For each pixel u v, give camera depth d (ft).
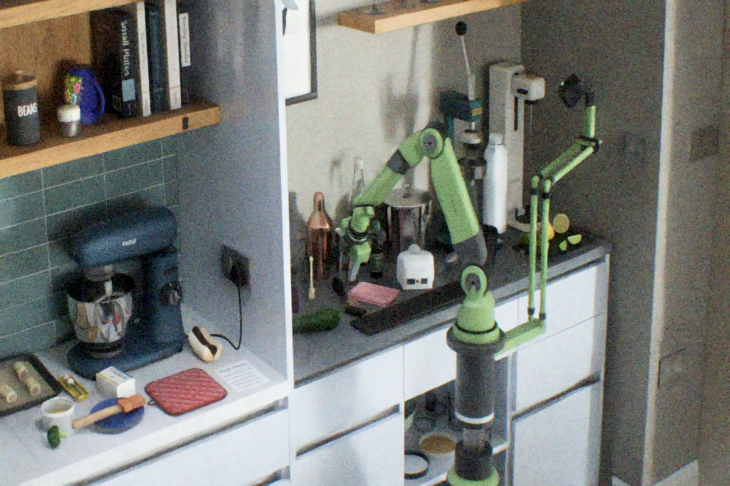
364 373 11.128
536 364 12.448
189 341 10.737
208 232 11.070
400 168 10.265
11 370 10.651
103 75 10.528
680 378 13.032
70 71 10.179
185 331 11.178
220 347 10.470
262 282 10.300
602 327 12.960
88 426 9.657
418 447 12.513
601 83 12.656
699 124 12.354
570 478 13.151
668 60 11.869
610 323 13.092
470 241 10.099
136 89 10.367
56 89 10.621
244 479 10.131
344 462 11.207
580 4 12.743
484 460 10.488
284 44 11.850
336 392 10.983
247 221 10.366
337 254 12.688
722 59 12.377
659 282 12.472
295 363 10.650
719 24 12.238
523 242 12.631
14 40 10.319
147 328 10.817
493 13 13.364
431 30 12.909
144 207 11.332
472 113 12.303
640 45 12.078
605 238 12.964
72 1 9.522
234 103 10.237
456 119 13.355
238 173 10.373
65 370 10.615
